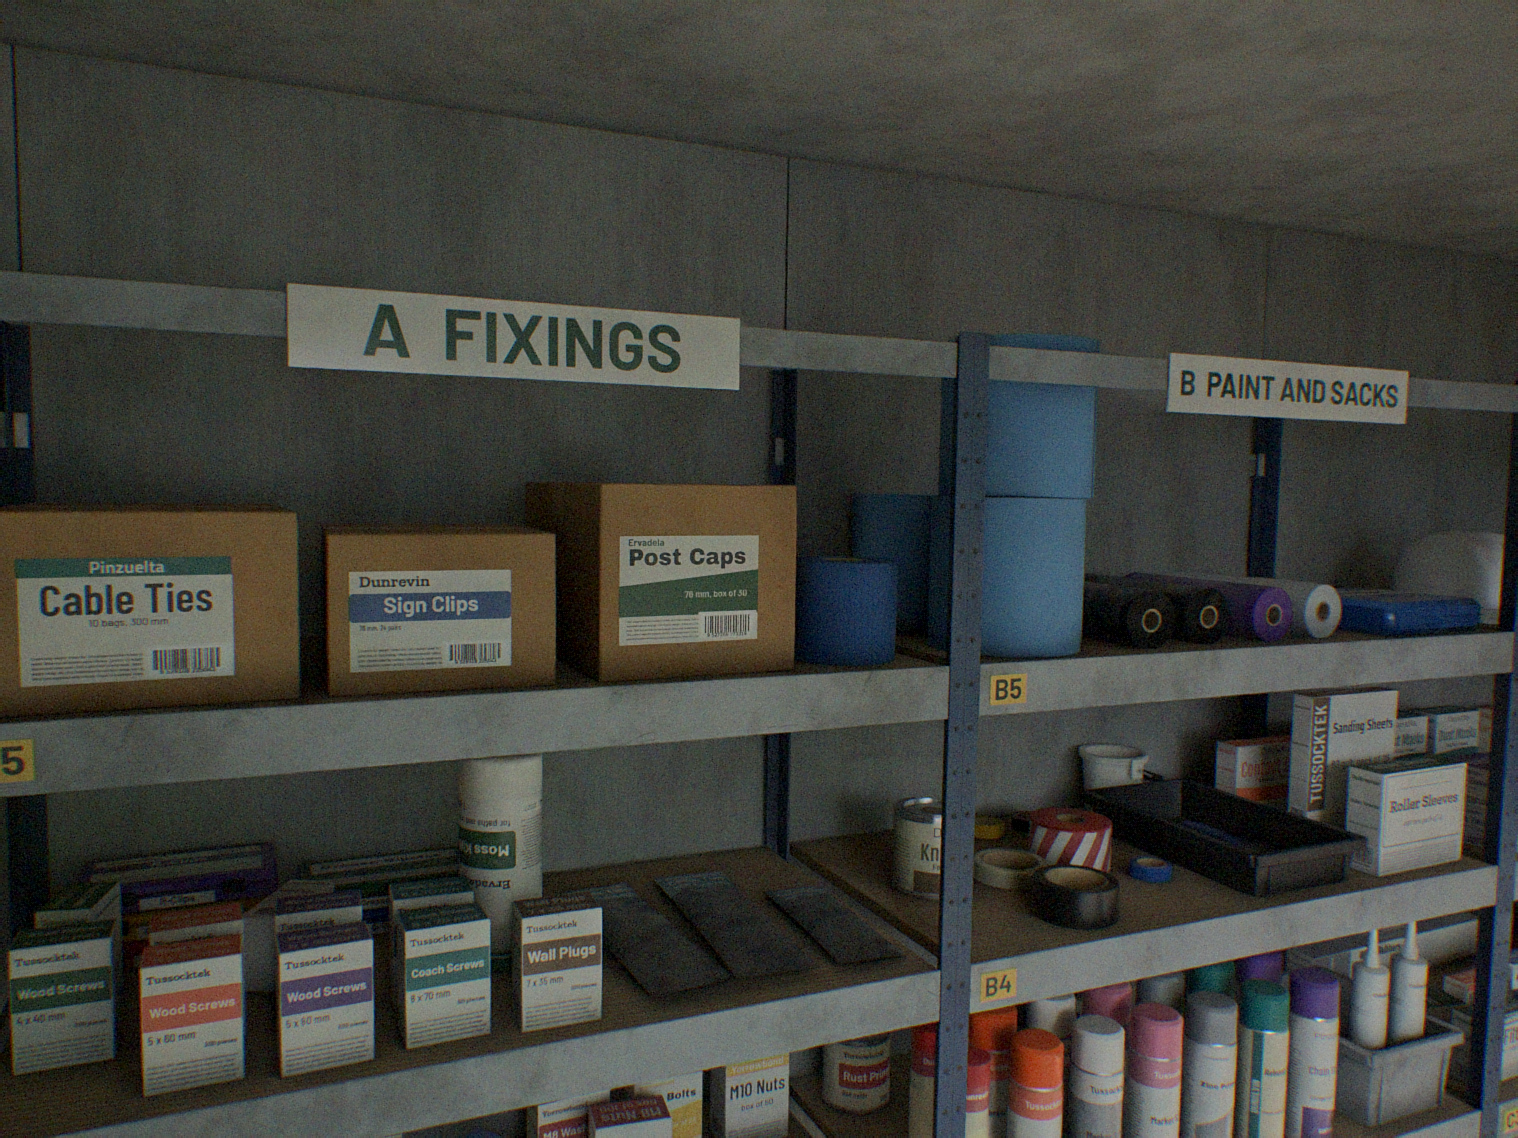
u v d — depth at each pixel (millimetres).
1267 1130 1562
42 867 1338
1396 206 1902
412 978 1088
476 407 1516
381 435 1470
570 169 1542
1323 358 2141
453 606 1067
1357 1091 1667
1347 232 2097
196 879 1281
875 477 1771
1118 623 1431
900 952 1309
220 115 1367
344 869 1407
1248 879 1538
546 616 1101
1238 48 1235
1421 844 1661
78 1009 1051
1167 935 1421
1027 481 1325
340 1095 1027
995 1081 1490
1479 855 1744
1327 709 1731
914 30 1199
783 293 1683
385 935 1365
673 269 1612
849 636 1257
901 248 1758
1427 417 2271
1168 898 1527
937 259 1785
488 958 1118
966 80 1344
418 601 1055
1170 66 1290
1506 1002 1832
